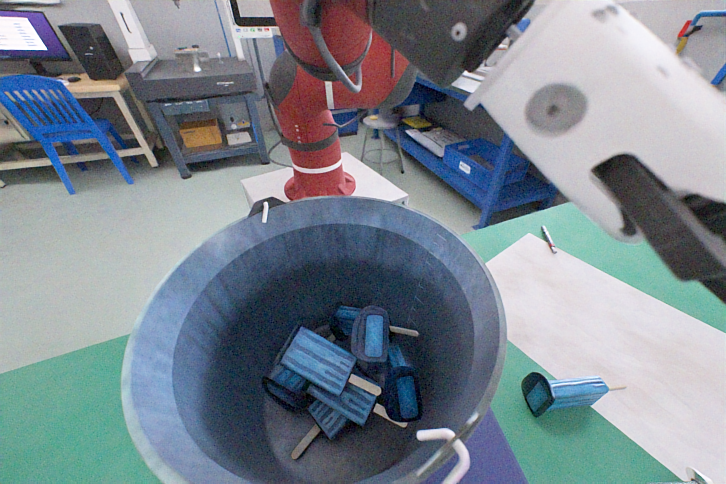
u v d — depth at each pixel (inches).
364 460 14.21
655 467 14.49
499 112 5.12
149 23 107.39
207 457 8.03
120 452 14.97
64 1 98.33
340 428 14.48
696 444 15.25
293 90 23.06
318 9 7.27
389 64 21.94
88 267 71.76
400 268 16.40
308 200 15.66
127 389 8.15
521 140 5.10
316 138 28.21
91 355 18.93
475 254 12.28
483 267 11.69
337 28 8.34
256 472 9.98
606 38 3.96
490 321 10.26
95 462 14.73
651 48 4.23
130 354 8.93
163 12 107.11
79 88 92.77
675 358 18.60
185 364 10.83
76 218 87.67
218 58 116.56
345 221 16.25
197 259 12.62
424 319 15.95
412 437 14.70
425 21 5.04
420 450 7.93
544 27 4.44
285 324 17.94
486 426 15.51
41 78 81.51
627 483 14.00
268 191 33.81
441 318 14.38
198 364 11.63
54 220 86.92
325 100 23.50
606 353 18.77
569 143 4.62
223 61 111.08
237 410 13.30
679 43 55.46
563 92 4.61
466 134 117.13
